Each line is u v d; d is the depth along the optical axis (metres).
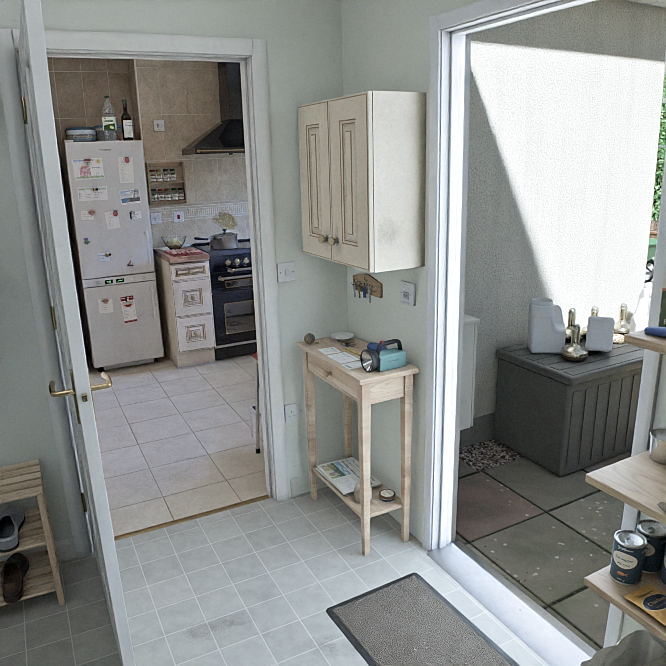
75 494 2.478
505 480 3.086
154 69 4.744
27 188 2.140
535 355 3.229
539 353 3.269
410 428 2.468
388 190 2.138
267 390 2.812
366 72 2.437
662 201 1.383
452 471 2.485
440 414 2.380
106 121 4.445
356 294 2.795
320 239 2.418
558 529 2.662
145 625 2.161
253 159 2.534
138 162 4.548
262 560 2.517
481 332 3.325
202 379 4.637
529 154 3.193
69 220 4.907
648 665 1.493
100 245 4.561
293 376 2.842
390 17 2.234
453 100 2.060
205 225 5.231
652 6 3.372
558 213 3.390
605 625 2.095
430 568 2.438
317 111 2.351
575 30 3.147
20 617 2.199
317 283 2.787
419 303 2.355
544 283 3.464
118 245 4.622
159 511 2.889
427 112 2.129
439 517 2.513
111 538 1.706
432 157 2.123
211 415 3.978
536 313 3.195
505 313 3.375
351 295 2.839
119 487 3.111
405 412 2.435
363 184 2.128
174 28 2.252
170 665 1.981
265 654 2.023
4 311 2.209
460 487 3.036
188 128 4.975
